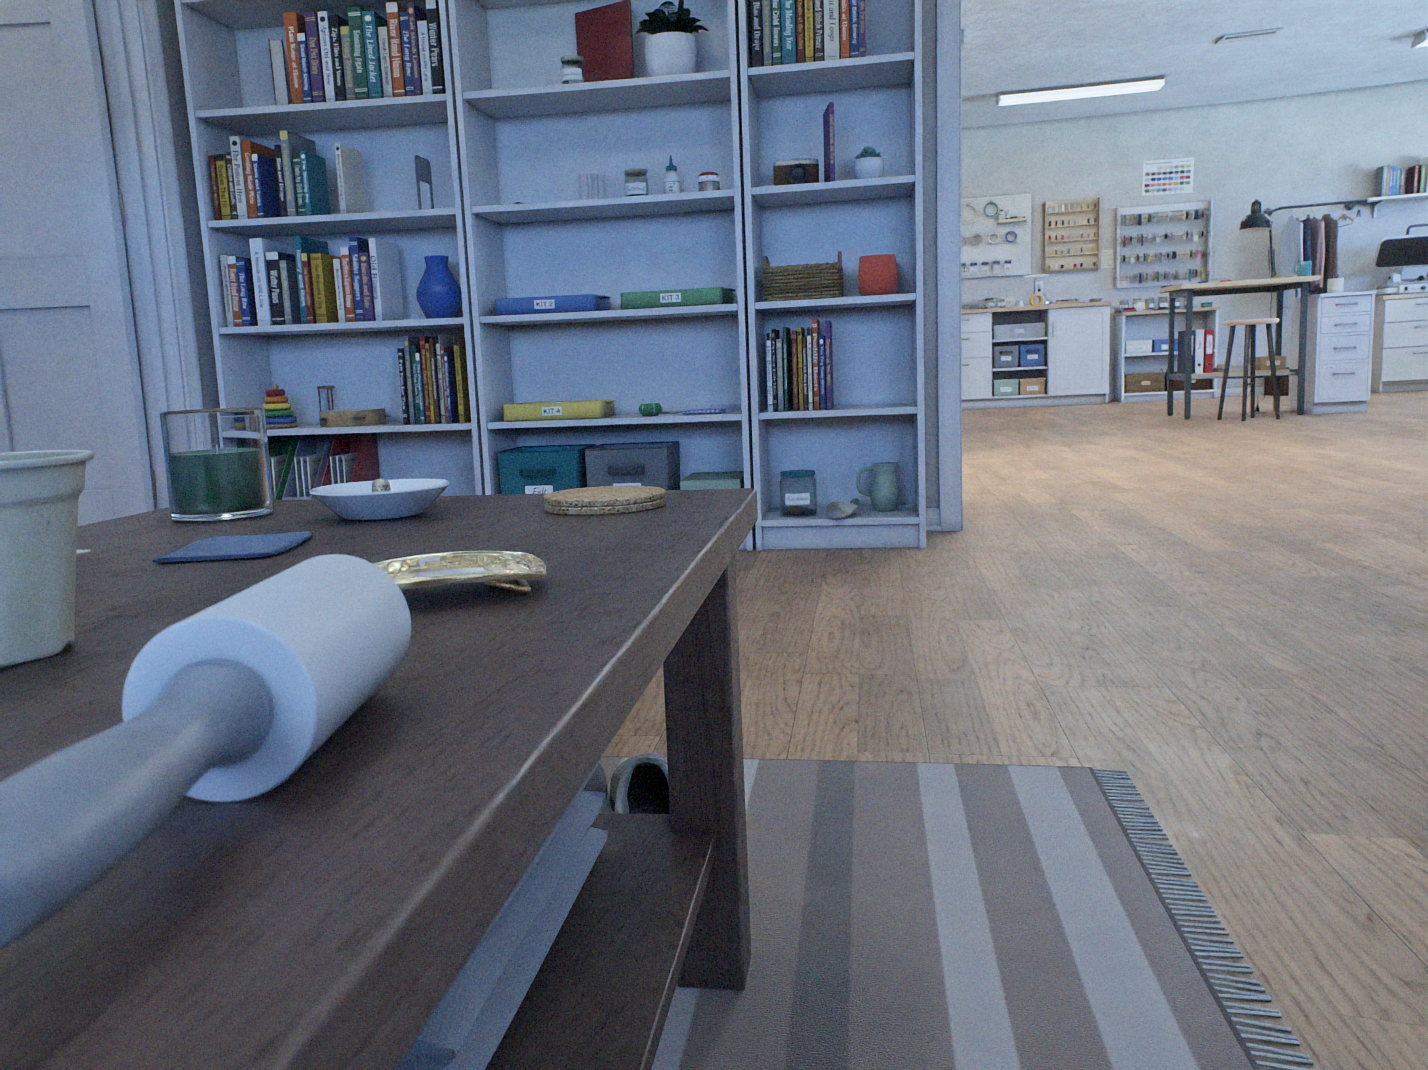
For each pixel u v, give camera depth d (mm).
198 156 3447
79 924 254
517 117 3558
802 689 1916
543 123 3547
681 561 664
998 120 10492
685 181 3498
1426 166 10075
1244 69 9138
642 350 3587
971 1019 959
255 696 308
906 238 3413
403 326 3441
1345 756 1535
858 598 2611
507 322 3424
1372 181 10281
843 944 1083
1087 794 1417
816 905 1159
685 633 978
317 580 369
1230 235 10511
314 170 3482
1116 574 2766
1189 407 7910
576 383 3636
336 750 358
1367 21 8074
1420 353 9841
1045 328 10533
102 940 246
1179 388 10455
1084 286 10764
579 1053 694
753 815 1388
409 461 3763
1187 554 2985
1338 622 2232
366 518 911
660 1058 923
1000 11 7139
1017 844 1283
